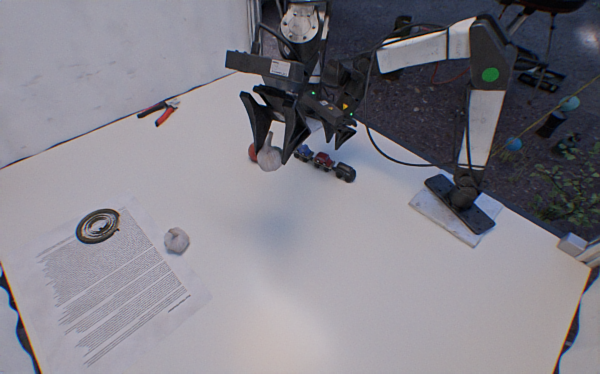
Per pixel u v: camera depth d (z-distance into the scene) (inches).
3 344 20.15
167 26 37.64
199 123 40.08
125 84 38.13
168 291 25.17
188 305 24.47
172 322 23.58
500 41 20.30
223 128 39.56
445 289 26.10
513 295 25.94
